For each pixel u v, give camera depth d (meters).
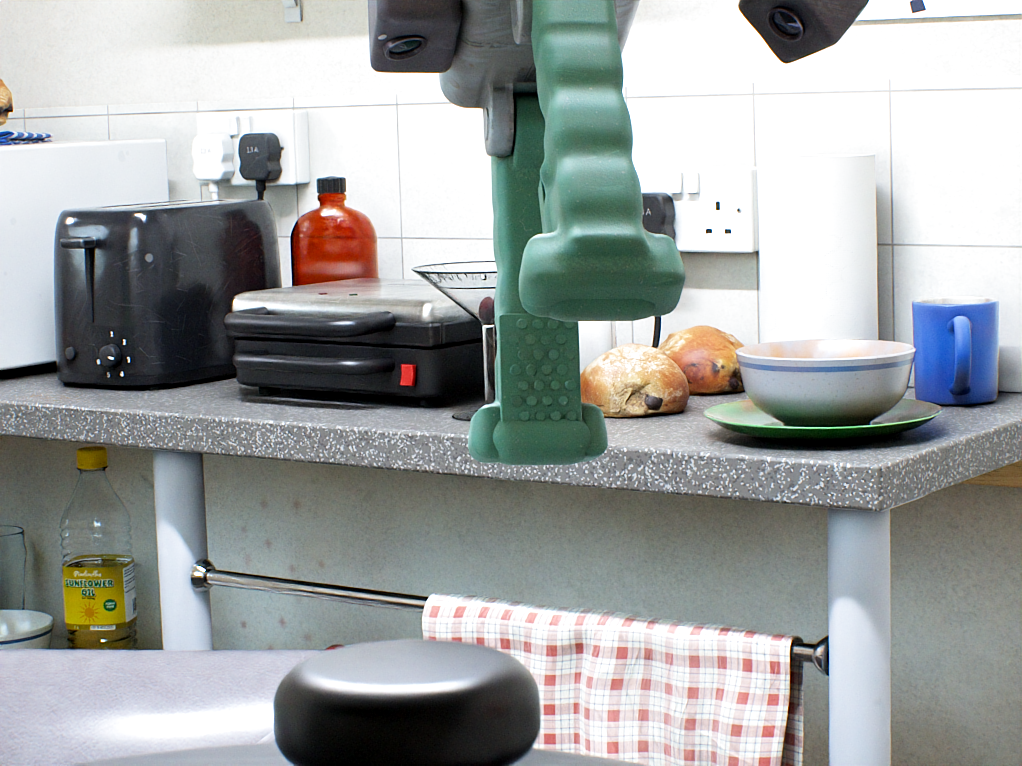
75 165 2.599
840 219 2.137
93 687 1.982
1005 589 2.213
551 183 0.539
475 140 2.508
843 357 2.011
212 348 2.457
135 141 2.675
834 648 1.871
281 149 2.625
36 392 2.421
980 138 2.165
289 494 2.738
